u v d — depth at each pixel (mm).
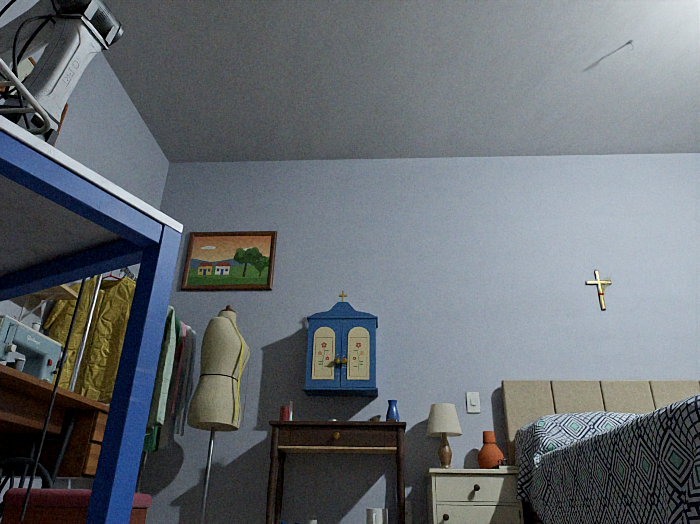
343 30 2900
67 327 2500
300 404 3169
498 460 2711
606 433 1645
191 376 3088
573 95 3316
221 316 2997
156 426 2596
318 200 3807
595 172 3786
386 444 2770
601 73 3147
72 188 656
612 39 2922
